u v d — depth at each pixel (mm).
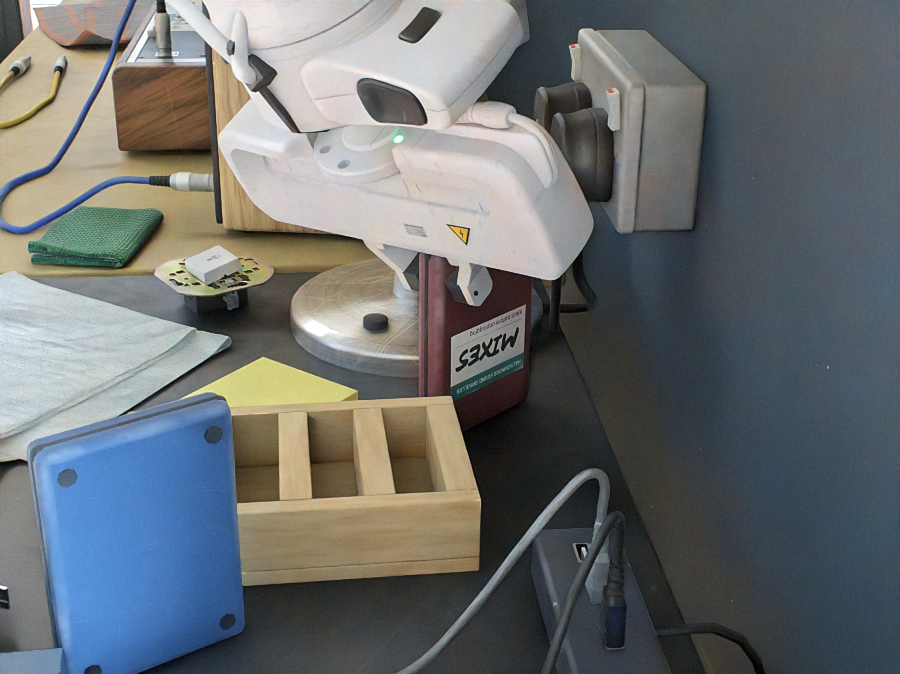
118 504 499
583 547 583
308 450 630
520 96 1350
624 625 513
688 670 545
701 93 688
